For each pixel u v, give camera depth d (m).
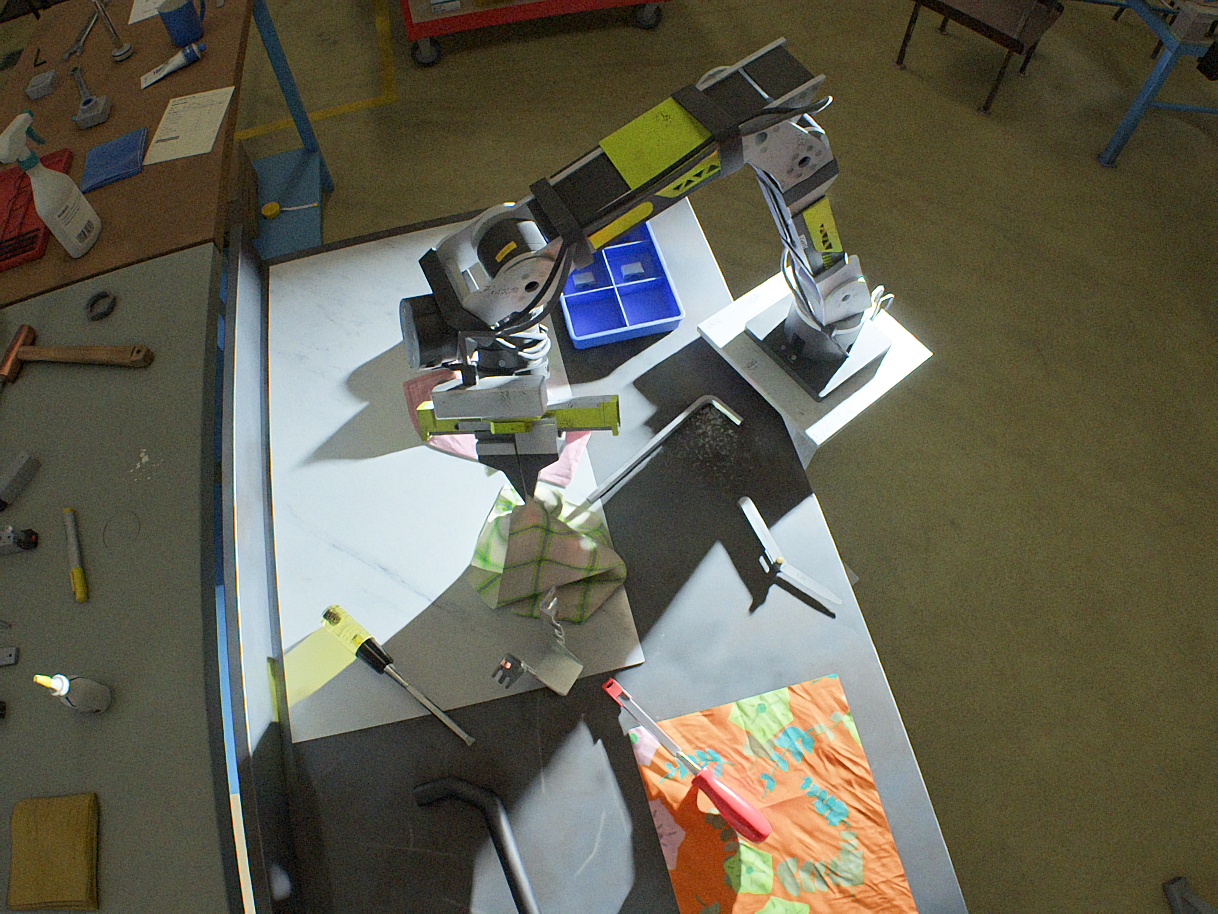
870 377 0.915
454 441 0.899
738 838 0.695
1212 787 1.485
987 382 2.019
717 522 0.854
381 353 0.962
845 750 0.734
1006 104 2.647
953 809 1.500
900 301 2.150
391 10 2.919
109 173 1.171
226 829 0.722
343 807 0.705
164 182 1.167
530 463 0.665
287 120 2.562
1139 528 1.808
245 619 0.728
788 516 0.858
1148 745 1.543
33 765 0.721
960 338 2.090
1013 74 2.755
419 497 0.866
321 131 2.523
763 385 0.908
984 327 2.111
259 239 2.029
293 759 0.725
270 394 0.933
